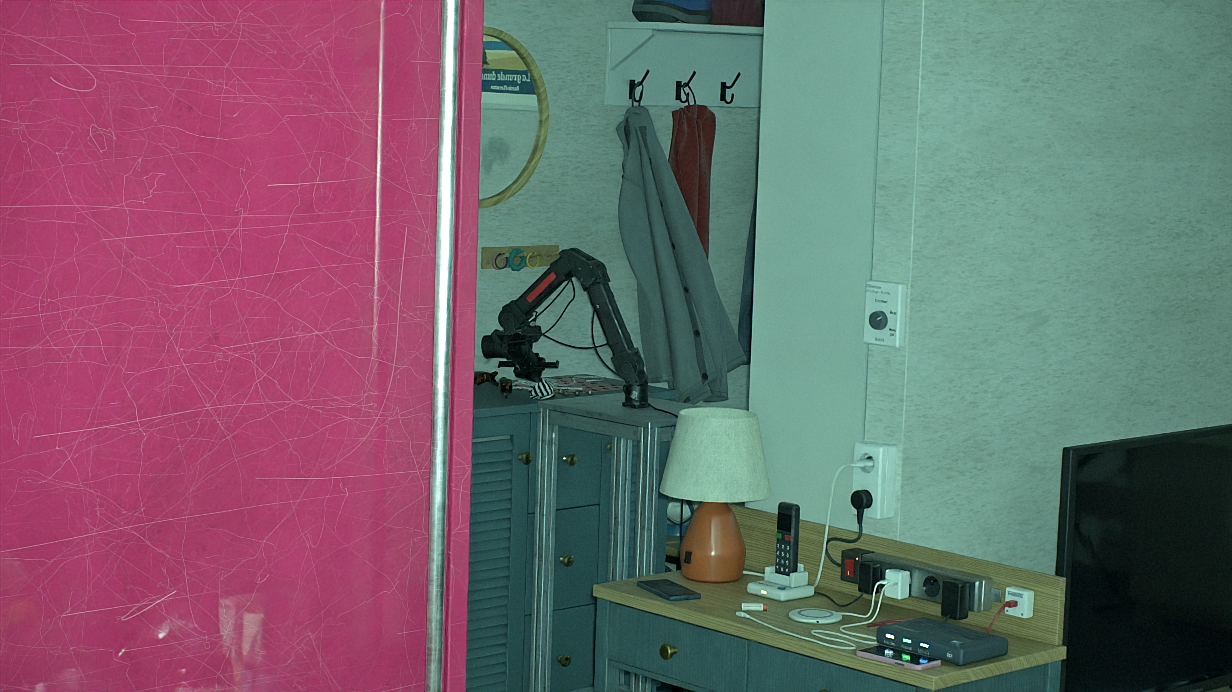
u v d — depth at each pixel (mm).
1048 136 4807
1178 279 5175
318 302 1673
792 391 4824
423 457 1753
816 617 4435
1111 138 4953
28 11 1497
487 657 6300
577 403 6191
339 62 1663
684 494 4686
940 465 4683
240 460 1642
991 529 4817
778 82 4807
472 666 6258
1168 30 5050
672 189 6841
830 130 4711
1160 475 4832
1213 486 4970
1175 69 5083
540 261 6754
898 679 4124
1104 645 4761
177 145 1581
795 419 4822
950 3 4554
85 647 1574
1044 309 4859
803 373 4799
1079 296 4936
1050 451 4925
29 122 1505
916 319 4586
